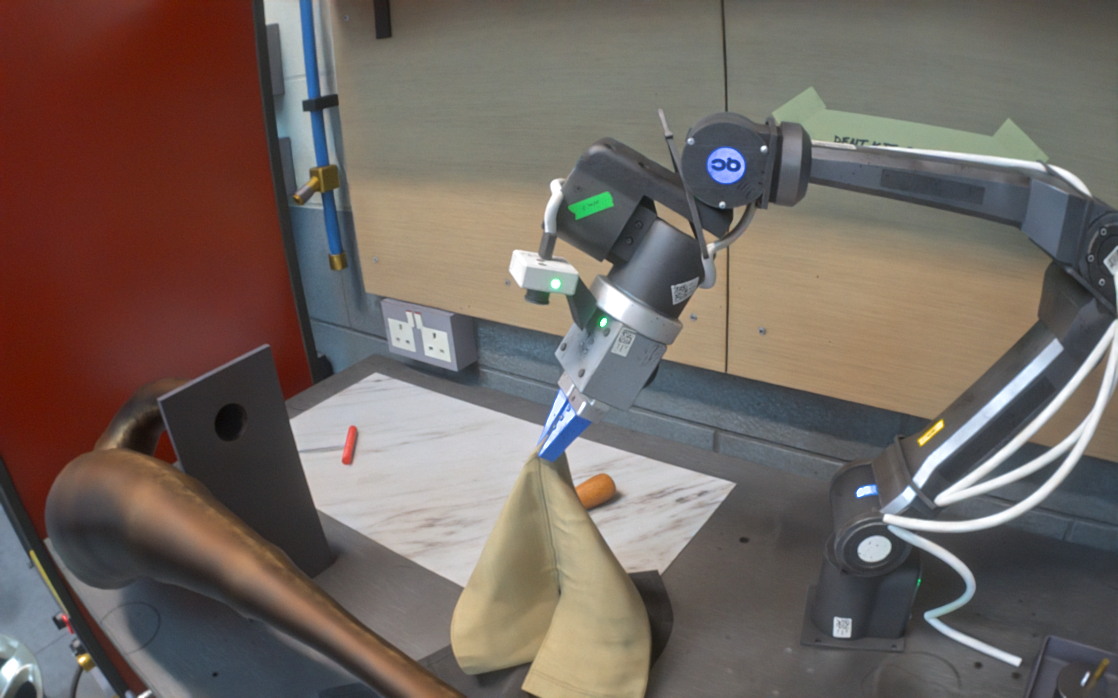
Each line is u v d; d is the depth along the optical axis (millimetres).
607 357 474
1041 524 679
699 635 613
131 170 829
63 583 815
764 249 722
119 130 797
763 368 777
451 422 978
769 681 555
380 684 325
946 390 664
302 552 681
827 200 663
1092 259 392
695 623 627
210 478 577
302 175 1160
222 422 623
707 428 895
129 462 419
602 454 890
